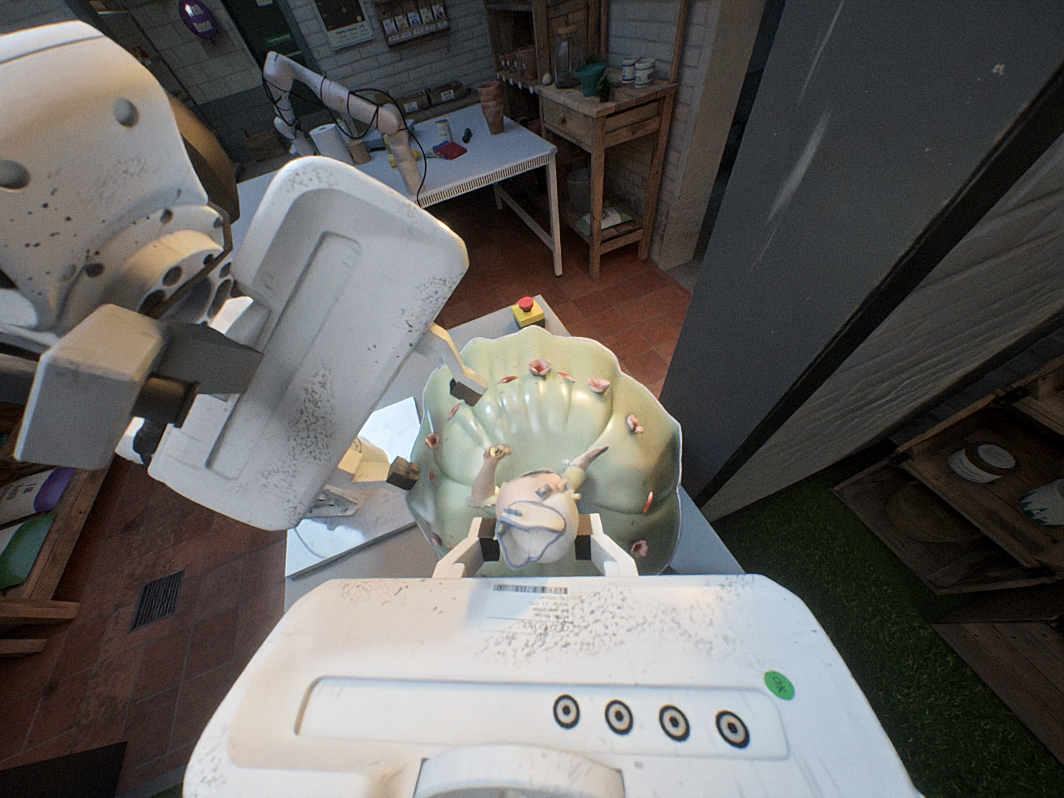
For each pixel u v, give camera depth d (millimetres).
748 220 313
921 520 1119
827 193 245
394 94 2688
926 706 902
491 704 98
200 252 134
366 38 2400
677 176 1728
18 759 1165
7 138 71
